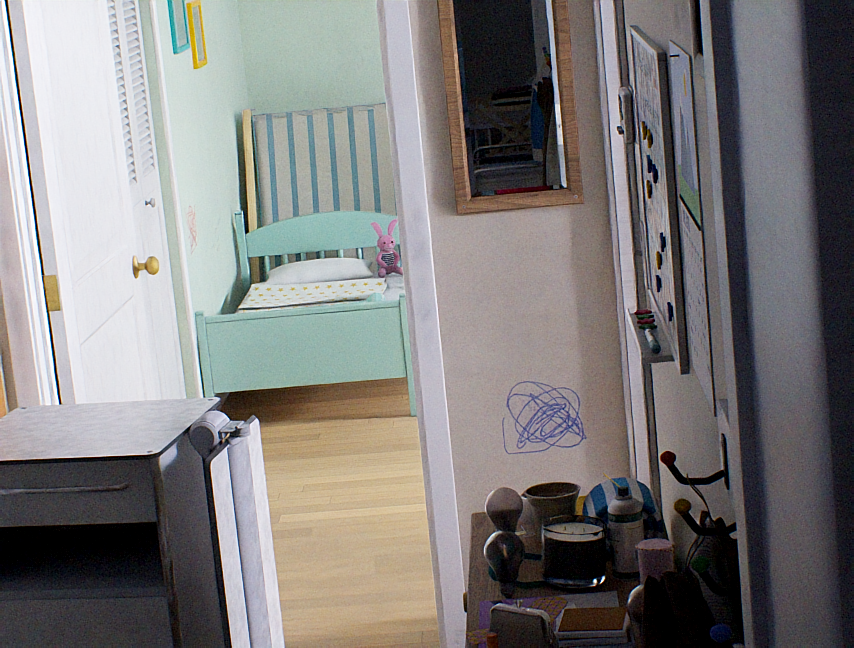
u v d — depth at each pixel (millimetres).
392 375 7598
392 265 8675
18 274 4813
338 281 8410
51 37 5072
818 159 707
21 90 4873
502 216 4762
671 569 2973
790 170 826
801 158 730
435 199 4760
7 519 4015
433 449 4861
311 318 7566
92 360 5219
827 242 712
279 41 9706
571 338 4813
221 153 8740
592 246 4769
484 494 4894
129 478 3947
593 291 4789
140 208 6989
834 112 703
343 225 8834
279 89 9751
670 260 2891
